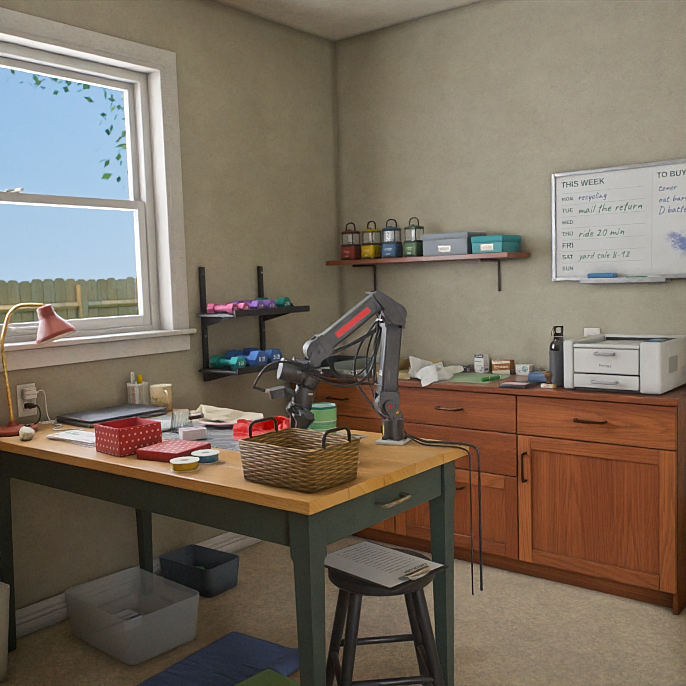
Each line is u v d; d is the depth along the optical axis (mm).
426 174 3839
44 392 2871
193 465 2055
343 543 3711
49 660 2653
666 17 3107
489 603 2989
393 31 3888
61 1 2912
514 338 3622
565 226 3417
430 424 3418
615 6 3223
